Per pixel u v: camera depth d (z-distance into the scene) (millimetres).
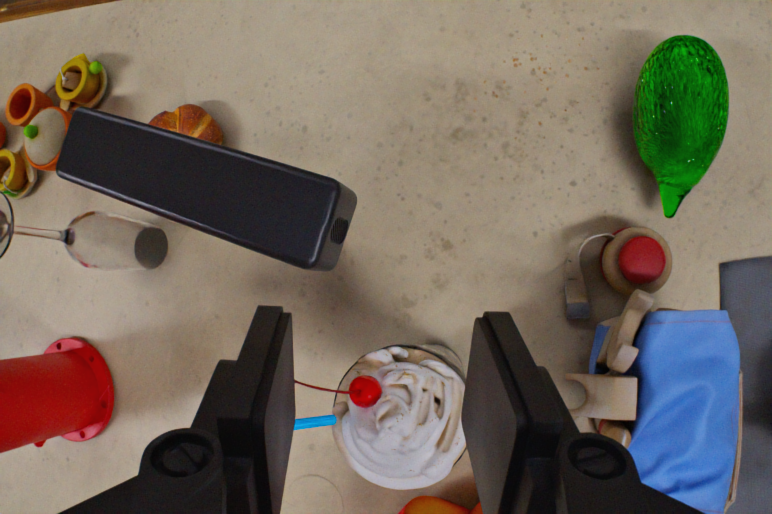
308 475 516
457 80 508
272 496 87
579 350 468
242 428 77
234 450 79
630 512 64
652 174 462
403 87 519
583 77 481
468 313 492
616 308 463
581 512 64
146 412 562
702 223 449
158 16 592
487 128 498
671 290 452
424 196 508
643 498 66
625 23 474
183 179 319
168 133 325
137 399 565
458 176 502
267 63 554
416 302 503
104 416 562
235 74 562
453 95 508
